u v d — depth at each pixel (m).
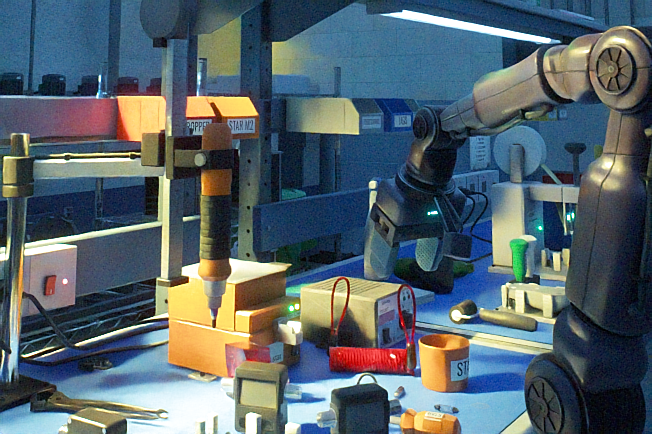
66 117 1.319
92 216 4.484
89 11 5.765
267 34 1.845
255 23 1.842
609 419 0.672
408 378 1.165
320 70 6.615
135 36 6.110
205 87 2.384
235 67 7.046
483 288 1.728
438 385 1.108
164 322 1.458
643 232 0.645
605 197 0.661
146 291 2.072
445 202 0.921
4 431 0.976
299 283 1.773
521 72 0.774
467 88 5.876
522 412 1.039
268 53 1.848
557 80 0.730
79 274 1.337
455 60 5.952
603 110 5.177
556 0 5.574
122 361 1.239
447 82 5.969
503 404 1.065
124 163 1.162
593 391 0.670
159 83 5.439
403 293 1.348
